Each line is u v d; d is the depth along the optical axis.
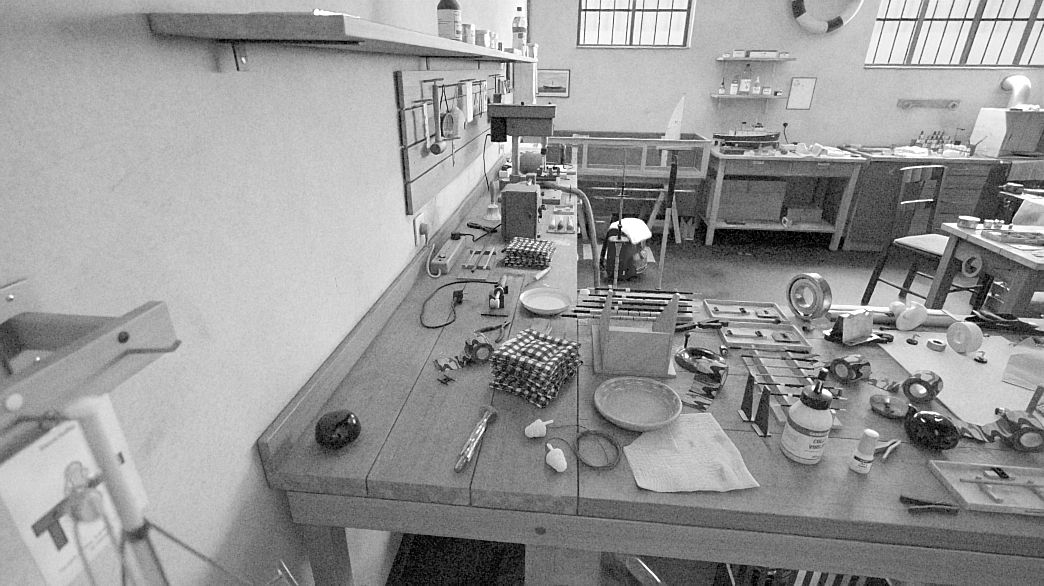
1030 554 0.726
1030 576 0.744
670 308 1.041
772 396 0.993
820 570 0.780
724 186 4.637
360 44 0.645
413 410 0.953
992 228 2.406
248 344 0.754
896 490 0.787
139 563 0.246
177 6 0.591
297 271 0.881
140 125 0.548
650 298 1.048
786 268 4.079
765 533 0.762
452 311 1.341
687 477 0.796
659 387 0.991
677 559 1.364
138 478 0.397
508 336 1.225
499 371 1.010
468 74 2.099
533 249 1.639
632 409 0.943
